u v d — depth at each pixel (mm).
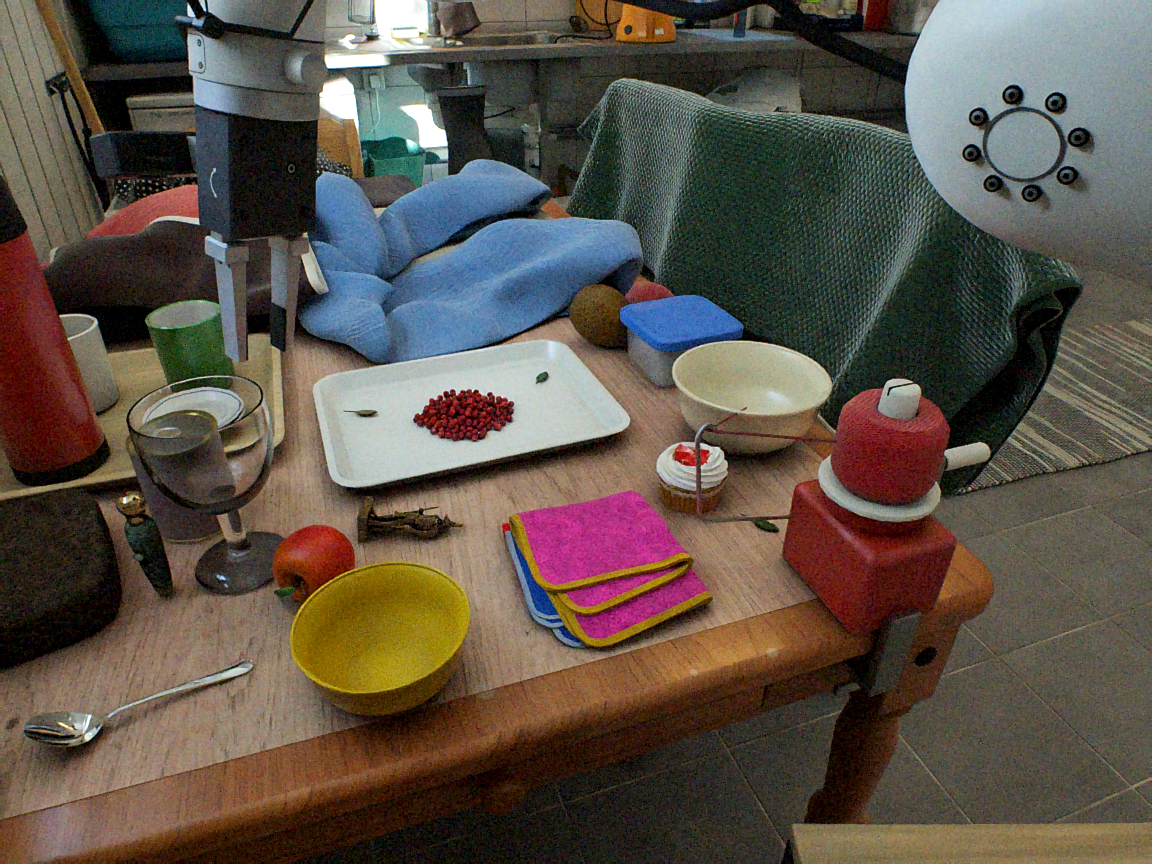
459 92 1504
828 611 599
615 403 831
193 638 573
